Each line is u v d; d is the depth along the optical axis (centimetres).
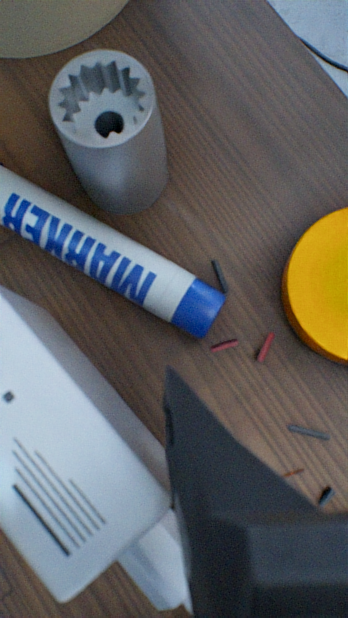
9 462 10.4
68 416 10.5
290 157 17.3
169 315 15.4
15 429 10.5
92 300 16.9
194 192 17.3
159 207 17.3
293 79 17.7
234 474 7.9
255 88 17.7
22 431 10.5
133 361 16.6
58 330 15.1
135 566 11.6
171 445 10.4
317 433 15.8
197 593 8.6
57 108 13.0
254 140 17.4
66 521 10.2
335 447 15.9
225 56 18.0
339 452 15.8
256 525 5.1
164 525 12.5
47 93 18.1
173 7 18.3
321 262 15.3
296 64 17.8
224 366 16.4
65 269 17.1
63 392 10.7
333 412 16.0
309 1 122.1
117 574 15.7
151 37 18.2
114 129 15.3
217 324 16.6
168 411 10.4
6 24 16.6
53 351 11.8
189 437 9.0
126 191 15.3
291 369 16.3
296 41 17.9
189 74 17.9
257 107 17.6
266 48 17.9
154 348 16.6
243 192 17.2
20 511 10.2
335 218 15.5
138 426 14.4
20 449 10.4
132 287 15.4
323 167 17.2
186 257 17.0
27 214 15.6
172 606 11.4
